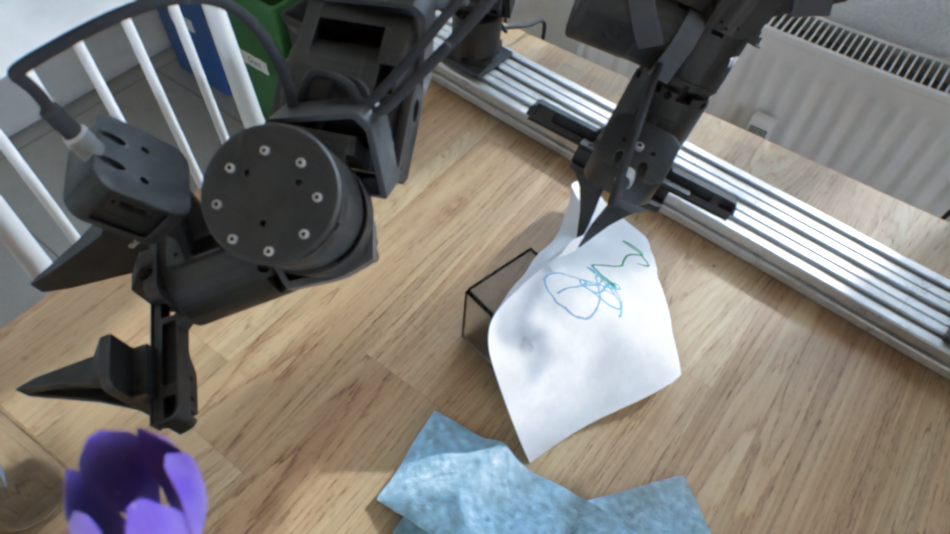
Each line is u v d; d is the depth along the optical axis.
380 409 0.587
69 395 0.366
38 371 0.599
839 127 1.092
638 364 0.580
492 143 0.804
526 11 1.488
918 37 1.055
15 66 0.254
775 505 0.547
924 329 0.628
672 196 0.716
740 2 0.396
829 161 1.144
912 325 0.624
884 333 0.640
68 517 0.174
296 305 0.651
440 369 0.613
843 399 0.608
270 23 1.575
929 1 1.019
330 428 0.575
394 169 0.348
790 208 0.718
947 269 0.706
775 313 0.664
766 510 0.545
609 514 0.519
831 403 0.606
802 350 0.639
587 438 0.577
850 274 0.658
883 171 1.093
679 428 0.586
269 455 0.559
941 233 0.737
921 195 1.079
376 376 0.607
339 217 0.288
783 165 0.795
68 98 1.925
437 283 0.673
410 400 0.593
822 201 0.761
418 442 0.565
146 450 0.195
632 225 0.729
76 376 0.344
